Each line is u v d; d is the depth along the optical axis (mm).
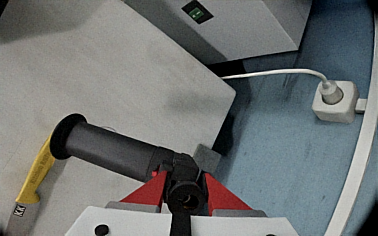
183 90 398
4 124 253
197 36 525
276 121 463
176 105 393
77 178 312
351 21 404
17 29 250
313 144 367
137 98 351
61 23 279
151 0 463
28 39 259
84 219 83
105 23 312
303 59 479
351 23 402
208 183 147
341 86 330
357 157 281
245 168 469
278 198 372
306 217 314
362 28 373
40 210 284
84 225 79
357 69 354
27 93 266
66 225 306
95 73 312
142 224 84
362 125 295
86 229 77
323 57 433
